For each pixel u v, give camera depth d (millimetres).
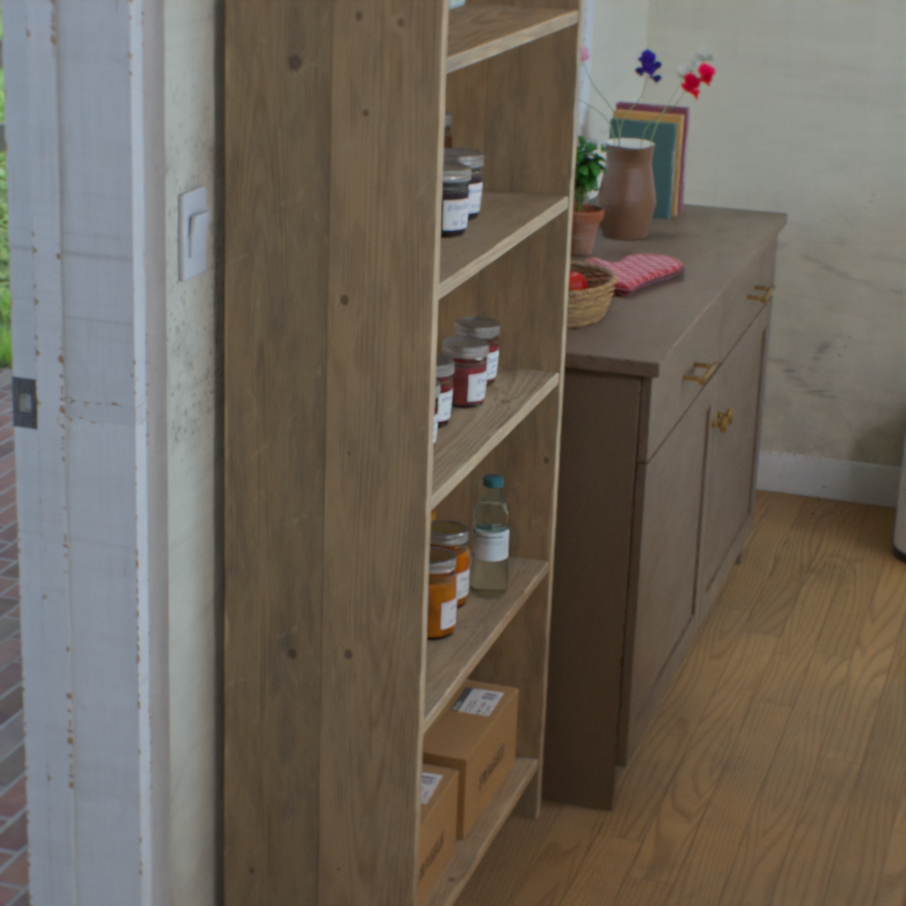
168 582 2768
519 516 3558
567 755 3753
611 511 3589
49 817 2817
